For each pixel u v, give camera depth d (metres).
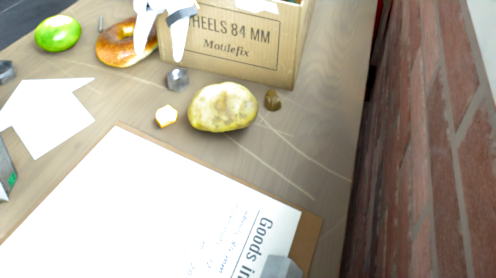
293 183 0.436
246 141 0.471
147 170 0.413
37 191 0.378
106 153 0.420
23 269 0.321
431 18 0.449
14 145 0.413
